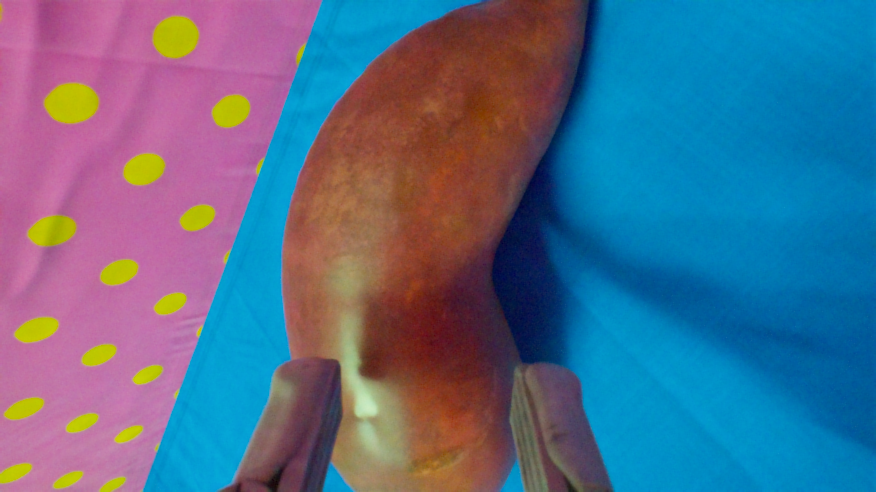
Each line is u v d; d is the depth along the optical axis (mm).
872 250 139
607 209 182
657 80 168
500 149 153
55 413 338
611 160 179
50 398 327
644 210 174
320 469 109
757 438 161
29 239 251
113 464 413
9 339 281
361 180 148
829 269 145
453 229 151
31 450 348
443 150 148
